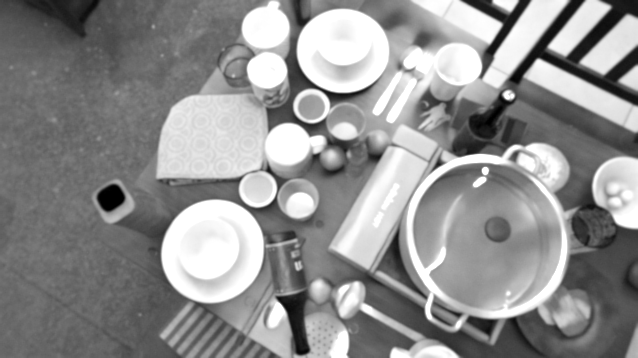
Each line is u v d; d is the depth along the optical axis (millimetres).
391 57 1064
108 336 1629
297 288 863
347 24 1033
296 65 1059
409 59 1061
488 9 1288
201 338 1198
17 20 1931
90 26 1924
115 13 1939
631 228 969
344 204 981
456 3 1953
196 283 932
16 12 1940
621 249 958
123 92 1853
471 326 847
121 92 1853
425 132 1020
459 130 1021
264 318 917
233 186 990
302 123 1025
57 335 1630
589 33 1133
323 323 912
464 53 965
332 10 1093
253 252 944
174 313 1216
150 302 1657
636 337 906
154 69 1877
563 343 907
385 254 898
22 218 1730
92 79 1867
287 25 985
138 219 824
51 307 1653
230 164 992
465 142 937
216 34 1916
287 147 922
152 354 1192
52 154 1790
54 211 1736
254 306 930
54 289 1668
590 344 902
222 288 927
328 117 939
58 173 1772
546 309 922
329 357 905
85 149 1795
